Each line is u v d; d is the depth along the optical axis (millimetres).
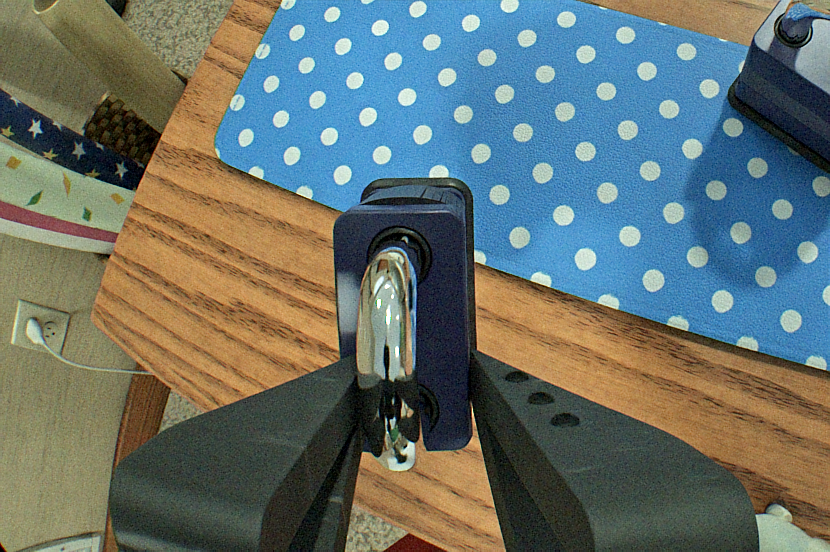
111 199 464
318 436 78
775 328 234
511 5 288
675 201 253
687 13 288
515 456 92
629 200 254
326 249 256
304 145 268
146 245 258
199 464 58
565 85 273
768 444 222
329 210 262
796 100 225
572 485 68
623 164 260
